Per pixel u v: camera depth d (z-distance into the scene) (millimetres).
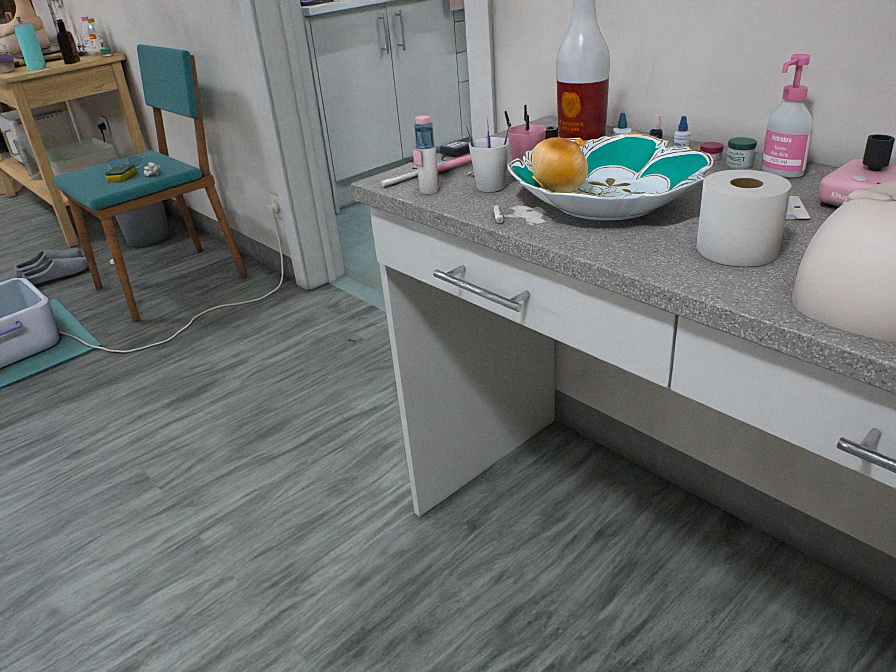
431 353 1414
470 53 1511
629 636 1276
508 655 1263
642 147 1064
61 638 1362
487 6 1423
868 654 1202
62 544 1581
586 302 895
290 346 2254
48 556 1552
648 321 832
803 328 680
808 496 1340
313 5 2800
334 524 1574
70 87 2934
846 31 975
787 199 774
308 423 1900
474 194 1069
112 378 2173
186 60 2287
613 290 831
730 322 728
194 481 1733
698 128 1205
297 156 2361
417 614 1354
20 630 1384
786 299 730
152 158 2599
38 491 1743
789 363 715
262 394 2035
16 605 1439
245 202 2708
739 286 761
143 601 1427
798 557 1393
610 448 1713
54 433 1949
